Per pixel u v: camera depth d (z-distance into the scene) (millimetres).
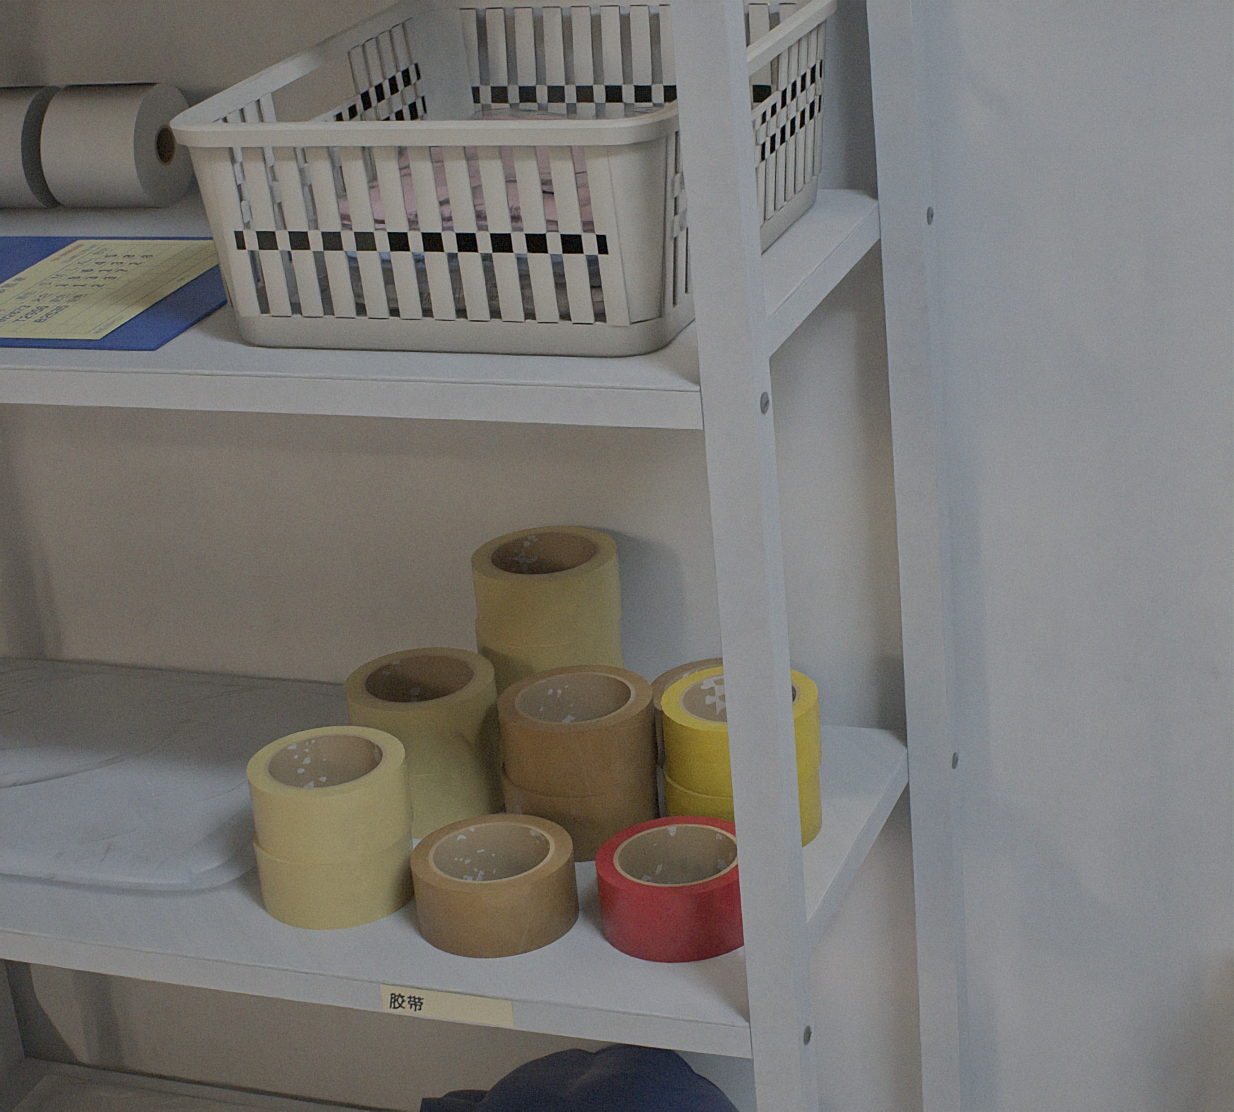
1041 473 1885
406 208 1621
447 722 1860
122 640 2218
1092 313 1828
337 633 2141
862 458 1928
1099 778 1959
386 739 1815
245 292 1597
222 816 1902
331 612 2135
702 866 1777
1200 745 1922
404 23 1848
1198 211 1775
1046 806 1983
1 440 2184
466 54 1878
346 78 1953
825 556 1968
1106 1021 2035
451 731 1863
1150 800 1952
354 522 2096
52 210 1981
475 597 1965
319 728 1839
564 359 1544
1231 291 1788
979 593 1937
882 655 1982
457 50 1878
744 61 1426
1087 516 1885
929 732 1936
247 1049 2344
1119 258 1806
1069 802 1975
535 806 1830
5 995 2382
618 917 1712
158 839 1877
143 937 1788
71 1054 2422
